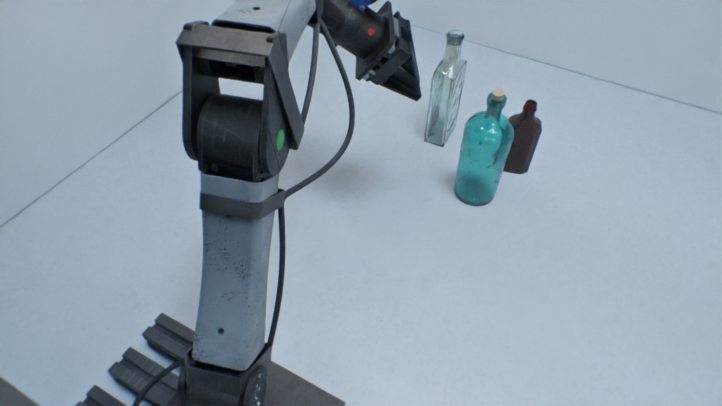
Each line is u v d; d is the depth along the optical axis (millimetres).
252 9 446
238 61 417
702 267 839
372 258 841
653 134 1062
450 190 947
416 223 892
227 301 492
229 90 1141
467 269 830
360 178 964
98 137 984
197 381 503
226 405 503
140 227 877
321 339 744
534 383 705
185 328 708
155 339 696
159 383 663
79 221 884
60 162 931
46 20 812
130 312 768
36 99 846
